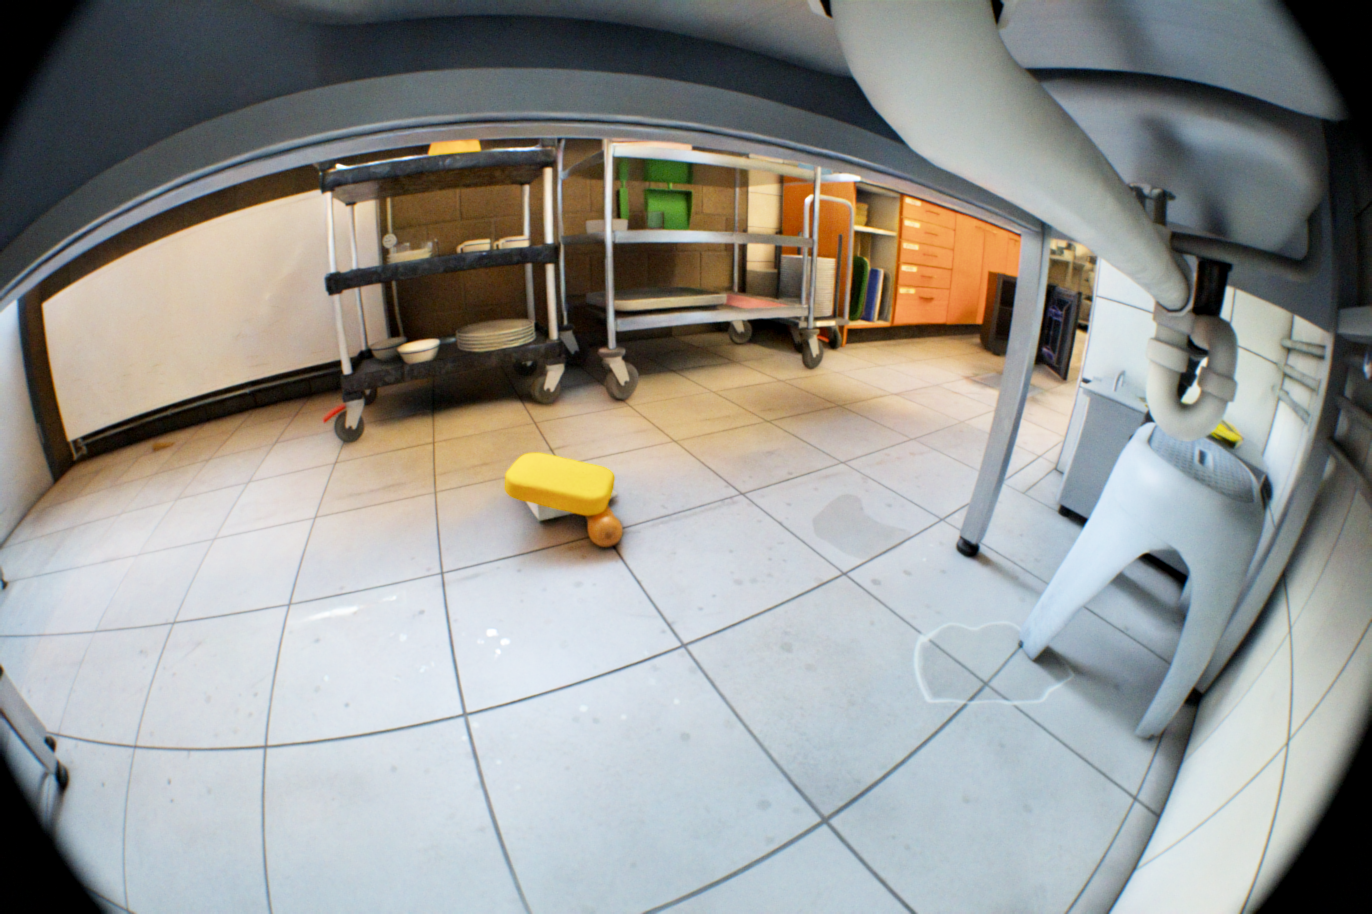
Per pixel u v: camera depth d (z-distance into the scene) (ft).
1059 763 1.098
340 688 1.495
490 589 2.230
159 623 1.403
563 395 5.078
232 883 0.459
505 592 2.219
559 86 0.659
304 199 4.027
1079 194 0.309
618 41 0.754
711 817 1.194
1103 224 0.364
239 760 0.970
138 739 0.712
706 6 0.528
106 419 3.036
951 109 0.233
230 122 0.387
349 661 1.646
